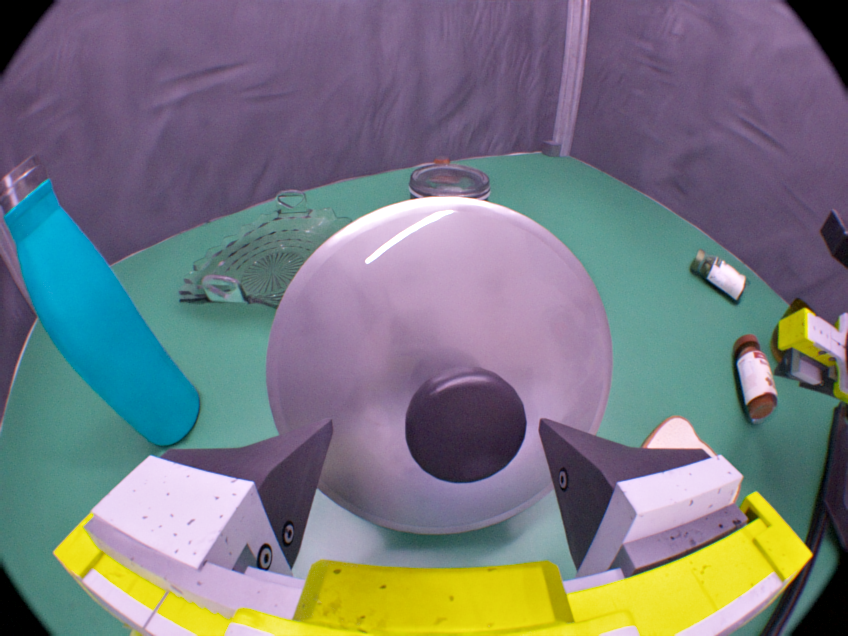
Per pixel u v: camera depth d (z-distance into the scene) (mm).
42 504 134
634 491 56
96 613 87
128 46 229
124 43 221
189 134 397
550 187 593
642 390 263
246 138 458
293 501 84
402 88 522
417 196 340
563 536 182
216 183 475
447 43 487
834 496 96
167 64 295
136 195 396
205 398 258
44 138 212
